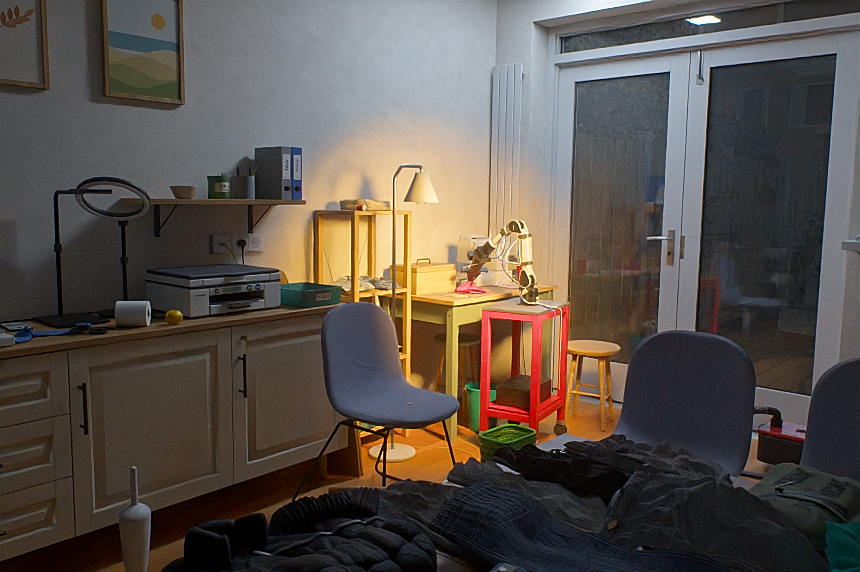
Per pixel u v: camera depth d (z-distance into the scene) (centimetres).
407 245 372.7
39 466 225.9
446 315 373.4
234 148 325.7
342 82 369.8
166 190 302.9
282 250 350.4
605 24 431.8
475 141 455.4
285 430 297.6
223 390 273.5
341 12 365.4
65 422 230.5
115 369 241.8
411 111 409.7
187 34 304.1
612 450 130.7
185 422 262.7
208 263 320.7
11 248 260.3
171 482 261.1
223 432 275.1
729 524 95.4
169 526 277.7
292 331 295.9
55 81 266.7
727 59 392.7
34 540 226.4
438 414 275.1
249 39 326.7
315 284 328.5
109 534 270.6
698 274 412.4
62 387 228.9
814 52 364.6
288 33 342.3
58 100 268.0
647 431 245.9
